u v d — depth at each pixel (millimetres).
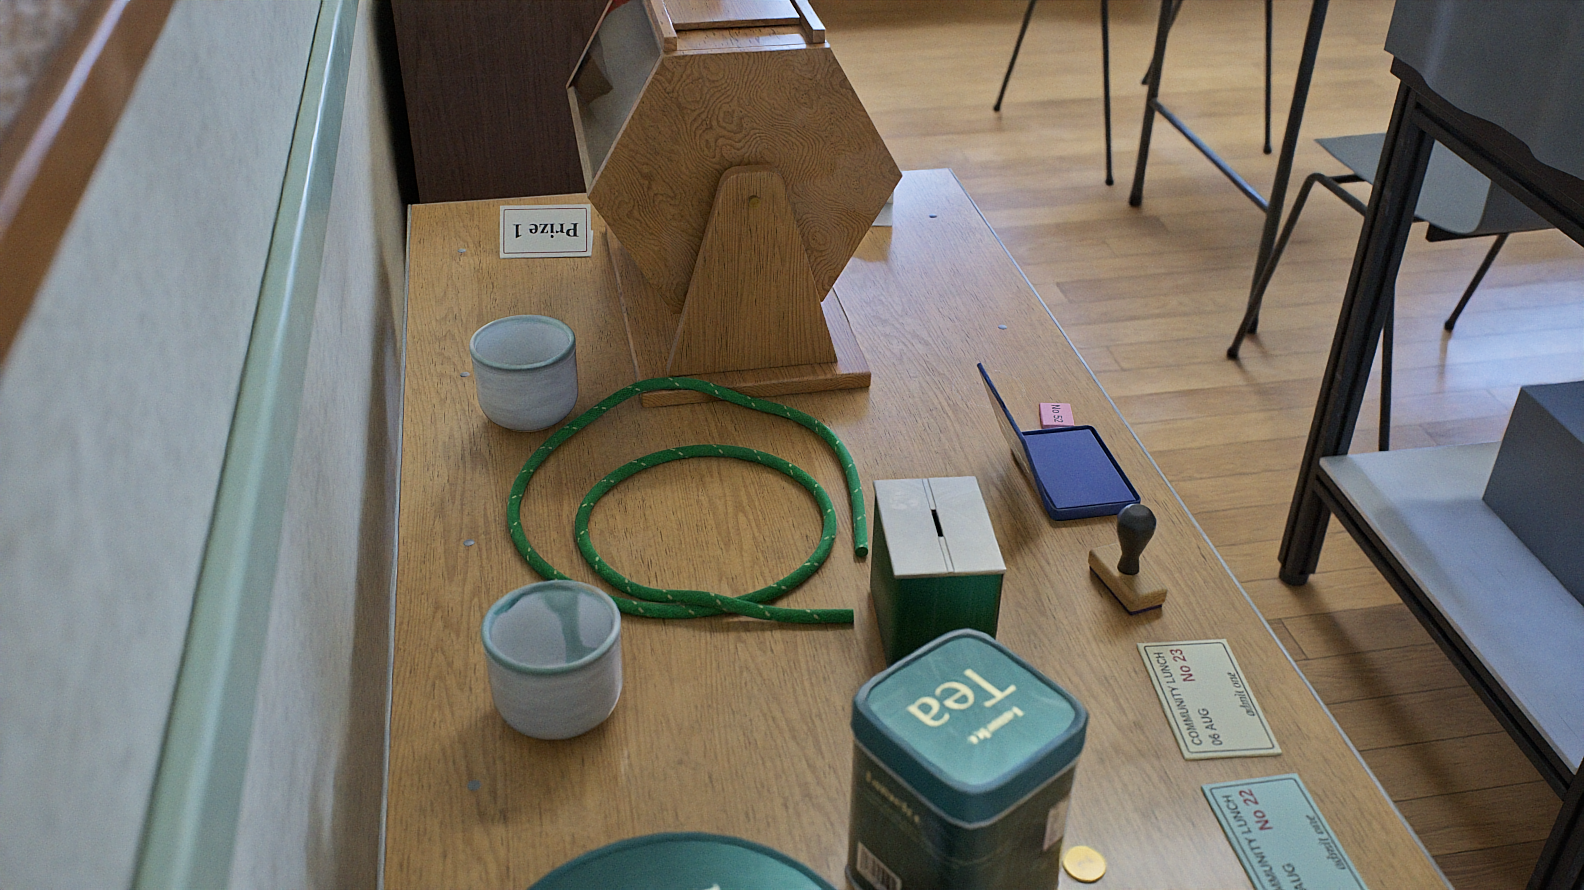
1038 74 3892
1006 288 1425
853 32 4149
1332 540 2244
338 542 1021
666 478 1155
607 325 1354
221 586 602
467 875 834
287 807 752
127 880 479
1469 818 1792
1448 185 2277
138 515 532
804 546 1087
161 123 627
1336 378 1960
